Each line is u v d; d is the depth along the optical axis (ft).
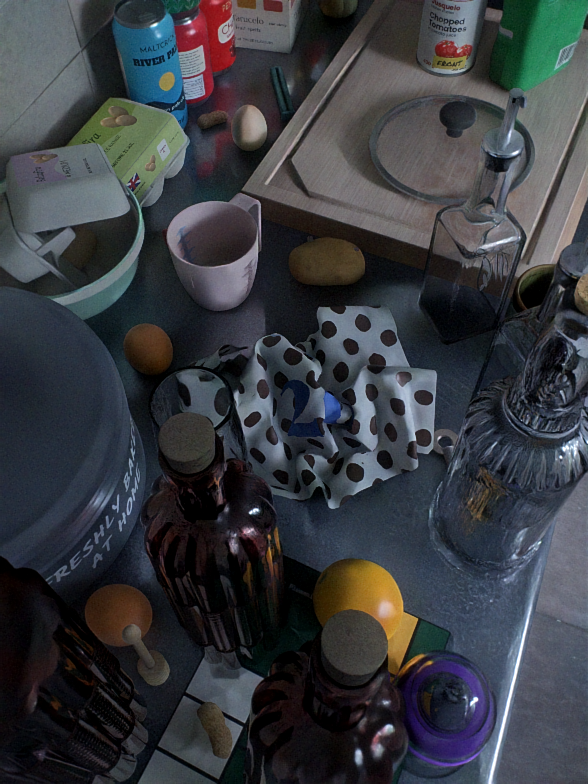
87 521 1.810
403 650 1.924
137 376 2.397
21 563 1.697
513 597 1.995
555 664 4.766
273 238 2.714
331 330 2.328
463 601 1.991
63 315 2.016
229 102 3.135
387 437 2.181
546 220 2.590
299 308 2.537
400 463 2.141
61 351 1.919
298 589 2.014
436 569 2.039
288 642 1.940
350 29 3.399
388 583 1.827
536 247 2.523
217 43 3.084
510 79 2.909
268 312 2.530
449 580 2.022
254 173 2.742
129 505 2.051
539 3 2.646
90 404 1.853
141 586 2.027
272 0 3.128
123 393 1.956
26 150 2.669
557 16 2.734
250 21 3.228
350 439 2.135
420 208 2.632
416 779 1.769
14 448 1.739
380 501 2.149
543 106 2.917
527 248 2.539
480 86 2.991
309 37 3.371
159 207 2.808
